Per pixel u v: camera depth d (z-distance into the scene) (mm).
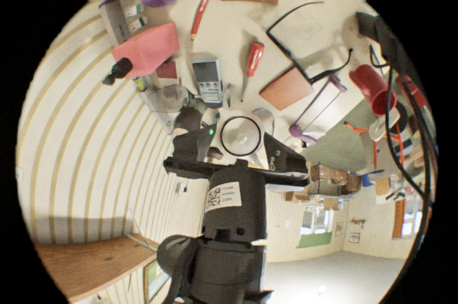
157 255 94
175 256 76
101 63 120
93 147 194
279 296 811
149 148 485
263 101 322
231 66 234
